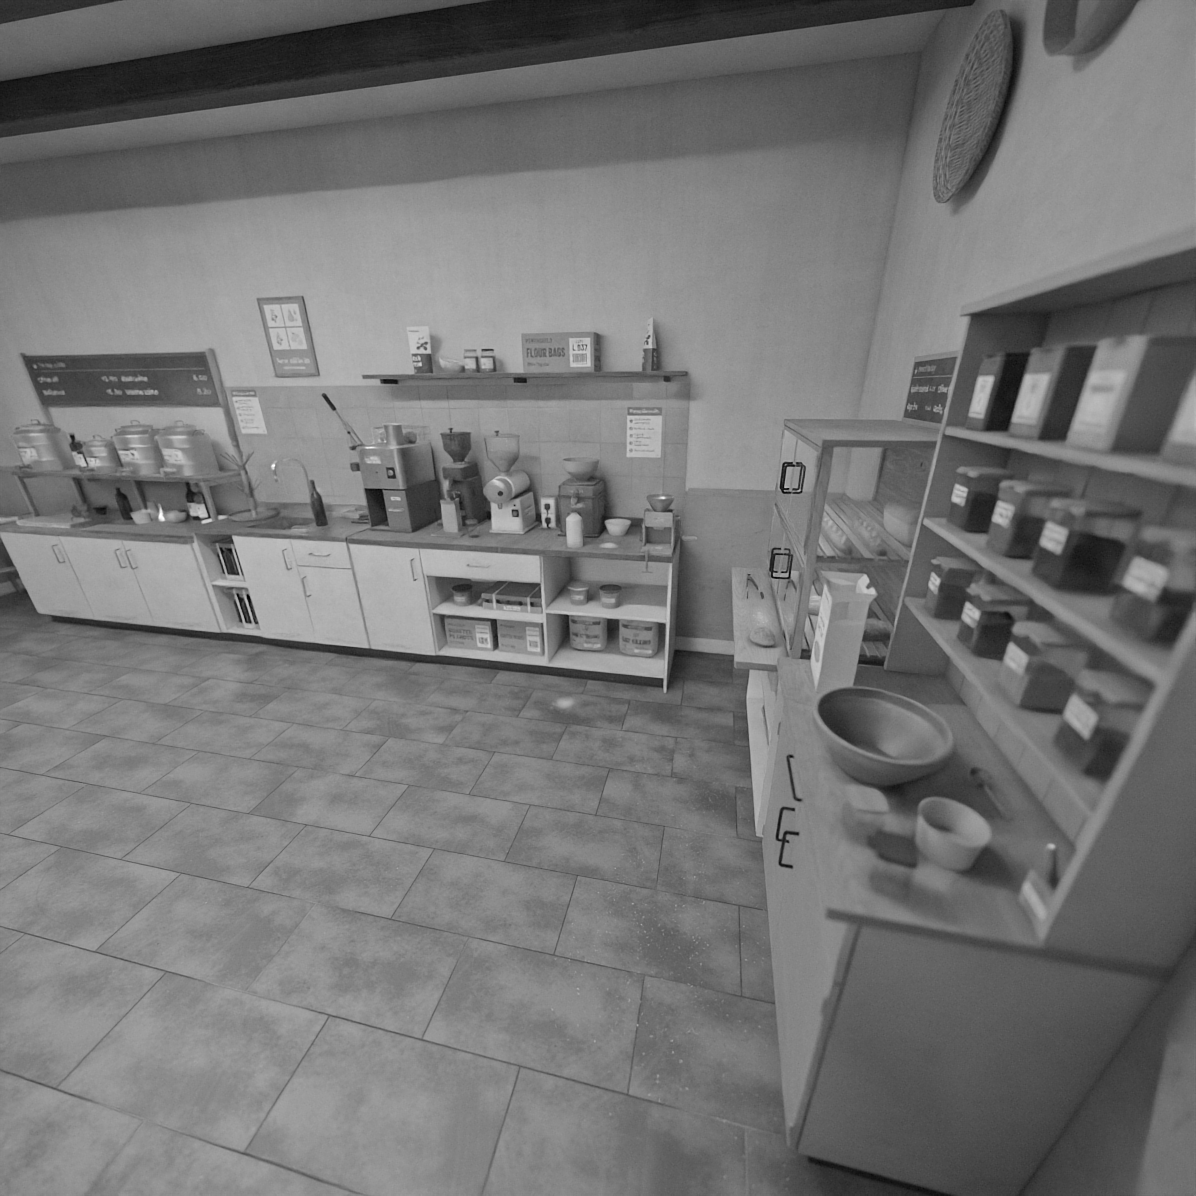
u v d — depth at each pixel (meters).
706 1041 1.432
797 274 2.605
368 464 3.048
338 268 3.065
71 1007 1.520
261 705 2.970
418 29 1.976
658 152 2.531
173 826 2.149
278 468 3.684
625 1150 1.229
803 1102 1.089
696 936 1.706
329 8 1.939
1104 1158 0.864
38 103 2.378
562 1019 1.484
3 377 3.887
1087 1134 0.903
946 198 1.678
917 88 2.232
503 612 3.165
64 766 2.497
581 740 2.659
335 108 2.630
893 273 2.367
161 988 1.567
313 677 3.256
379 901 1.829
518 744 2.632
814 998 1.038
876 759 1.015
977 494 1.215
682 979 1.583
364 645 3.396
